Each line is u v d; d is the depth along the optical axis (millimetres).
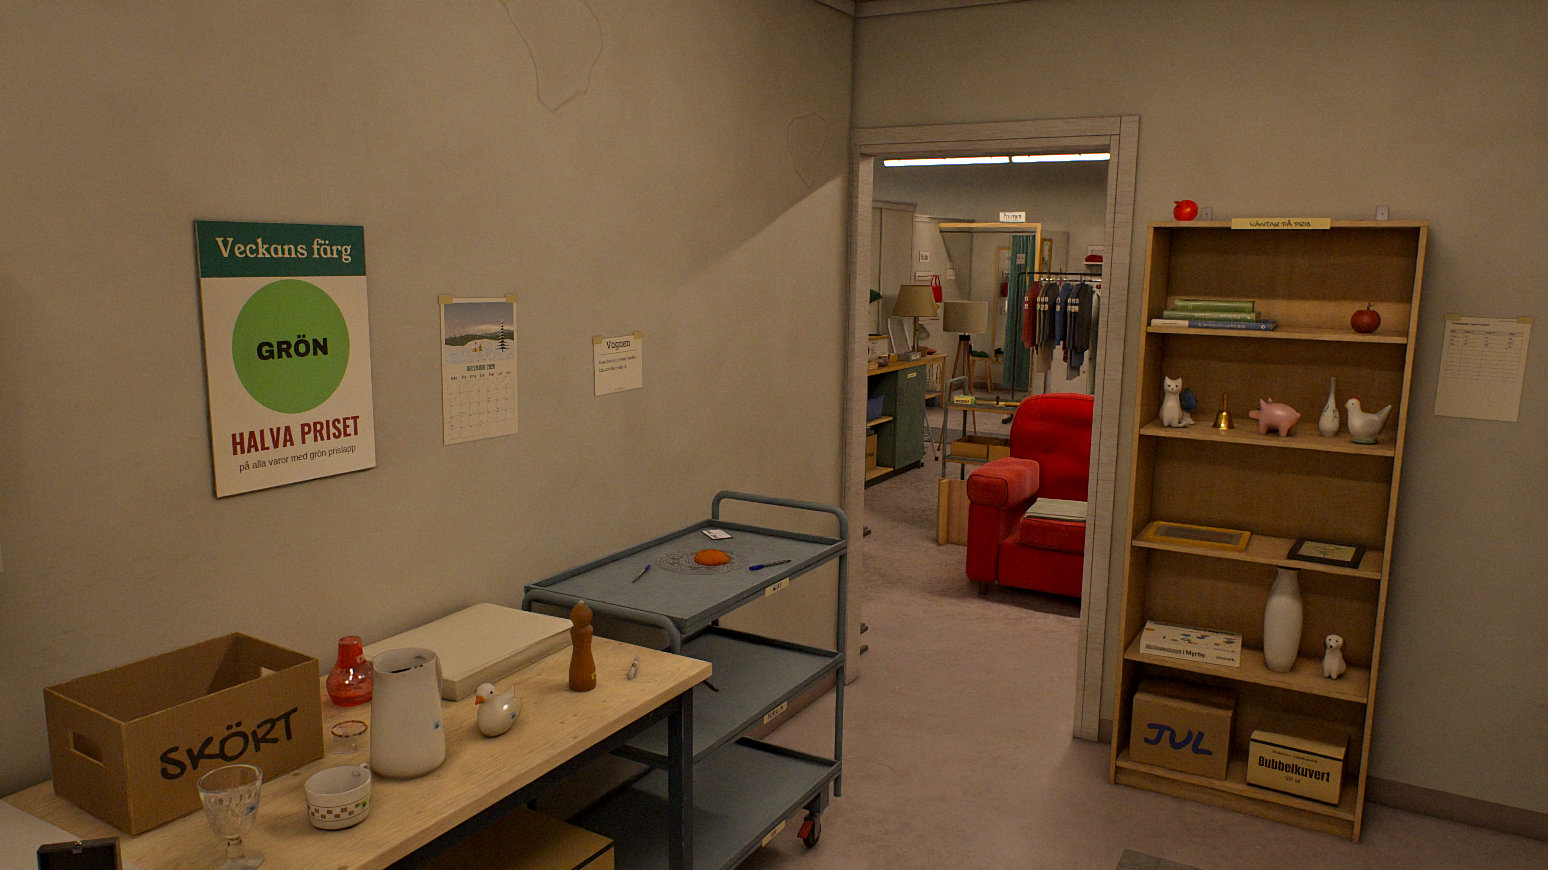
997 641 4995
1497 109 3127
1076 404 5817
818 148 3898
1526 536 3238
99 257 1797
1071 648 4919
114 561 1866
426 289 2402
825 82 3896
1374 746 3523
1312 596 3543
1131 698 3772
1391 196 3285
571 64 2738
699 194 3280
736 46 3377
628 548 3023
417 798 1751
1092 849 3248
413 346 2386
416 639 2335
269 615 2139
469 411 2546
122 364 1846
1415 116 3227
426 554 2476
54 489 1771
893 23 3975
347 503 2274
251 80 1999
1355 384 3396
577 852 2345
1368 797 3553
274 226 2059
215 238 1959
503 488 2672
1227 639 3566
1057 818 3424
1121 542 3832
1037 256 12747
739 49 3393
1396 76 3236
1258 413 3371
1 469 1700
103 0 1764
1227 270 3530
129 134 1820
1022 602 5565
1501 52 3104
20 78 1671
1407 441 3356
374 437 2318
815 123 3861
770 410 3779
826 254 4029
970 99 3875
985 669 4654
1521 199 3129
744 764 3279
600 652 2400
